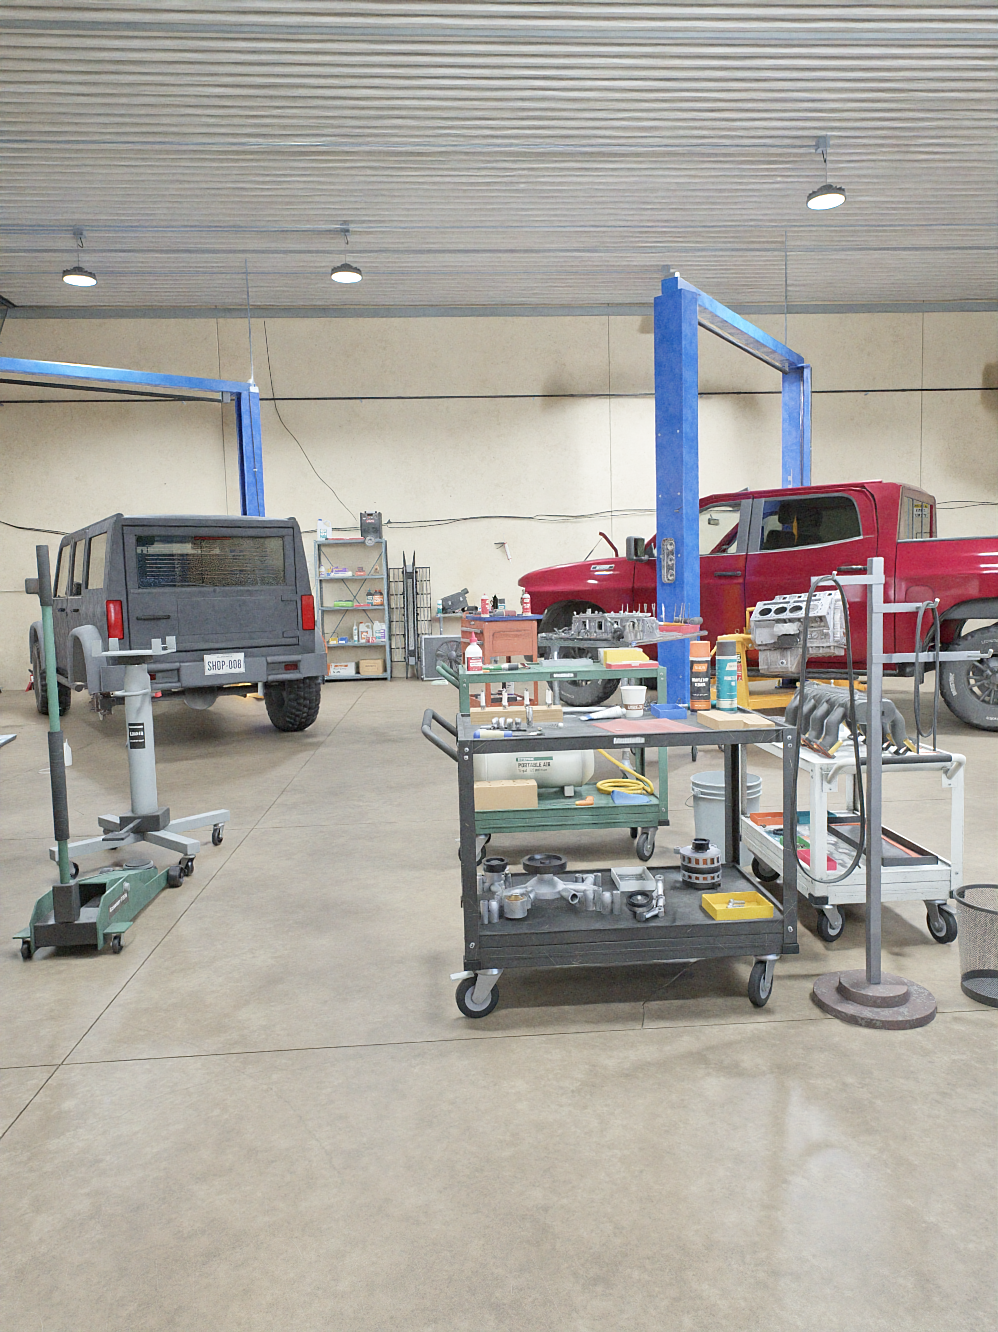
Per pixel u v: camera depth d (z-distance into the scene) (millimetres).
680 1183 1881
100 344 12454
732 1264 1657
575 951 2585
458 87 7319
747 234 10443
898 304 13046
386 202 9396
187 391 12579
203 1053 2467
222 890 3821
